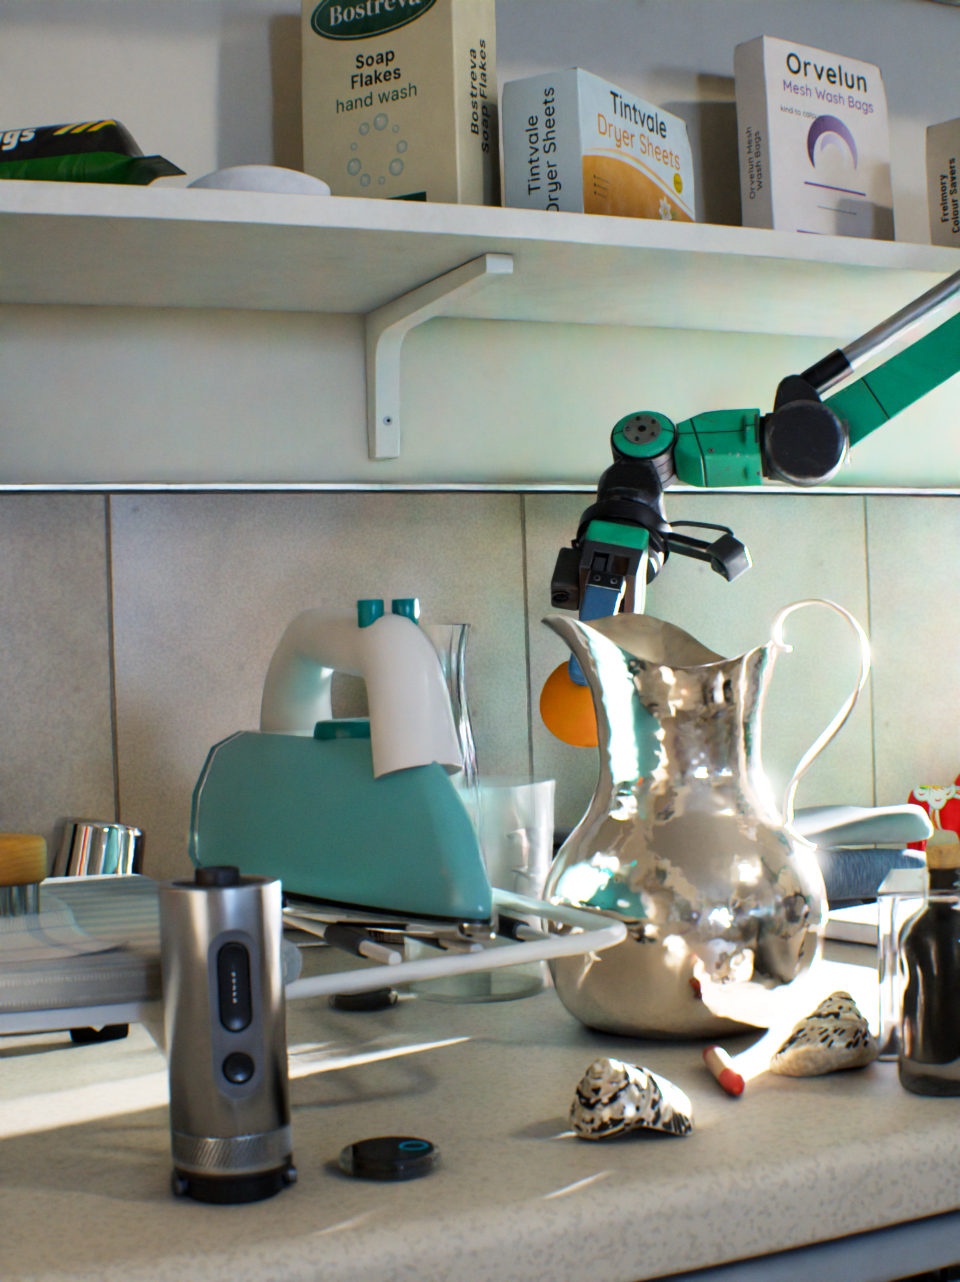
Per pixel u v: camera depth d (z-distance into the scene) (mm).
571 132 1118
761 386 1416
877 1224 661
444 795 740
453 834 727
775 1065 779
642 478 1116
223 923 611
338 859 775
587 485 1337
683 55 1398
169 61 1227
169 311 1224
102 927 723
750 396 1412
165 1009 622
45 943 677
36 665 1171
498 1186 630
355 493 1266
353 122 1172
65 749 1177
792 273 1177
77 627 1183
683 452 1125
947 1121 686
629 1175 637
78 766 1180
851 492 1434
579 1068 807
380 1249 581
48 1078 807
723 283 1207
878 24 1478
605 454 1358
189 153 1232
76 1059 846
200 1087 610
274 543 1240
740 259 1129
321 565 1253
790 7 1442
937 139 1290
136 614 1199
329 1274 572
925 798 1393
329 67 1183
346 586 1260
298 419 1260
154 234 1002
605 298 1251
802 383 1164
